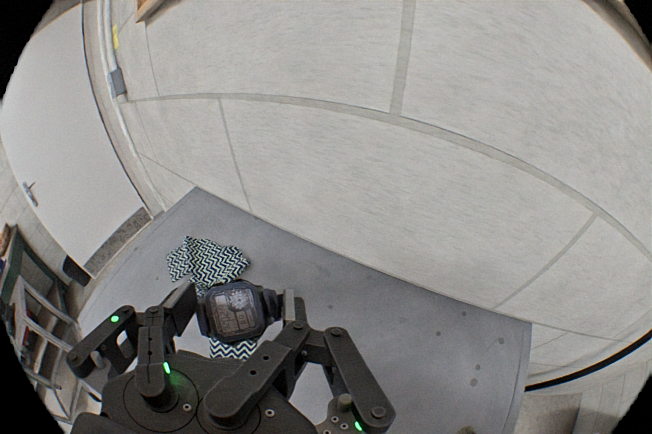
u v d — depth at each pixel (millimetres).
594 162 84
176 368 52
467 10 81
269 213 356
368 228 266
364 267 320
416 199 205
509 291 218
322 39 139
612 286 107
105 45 261
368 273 312
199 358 62
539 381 399
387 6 103
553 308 191
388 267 302
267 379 56
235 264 299
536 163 121
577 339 191
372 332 249
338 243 319
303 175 257
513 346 210
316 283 299
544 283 179
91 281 946
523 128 113
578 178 102
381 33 120
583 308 156
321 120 195
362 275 310
